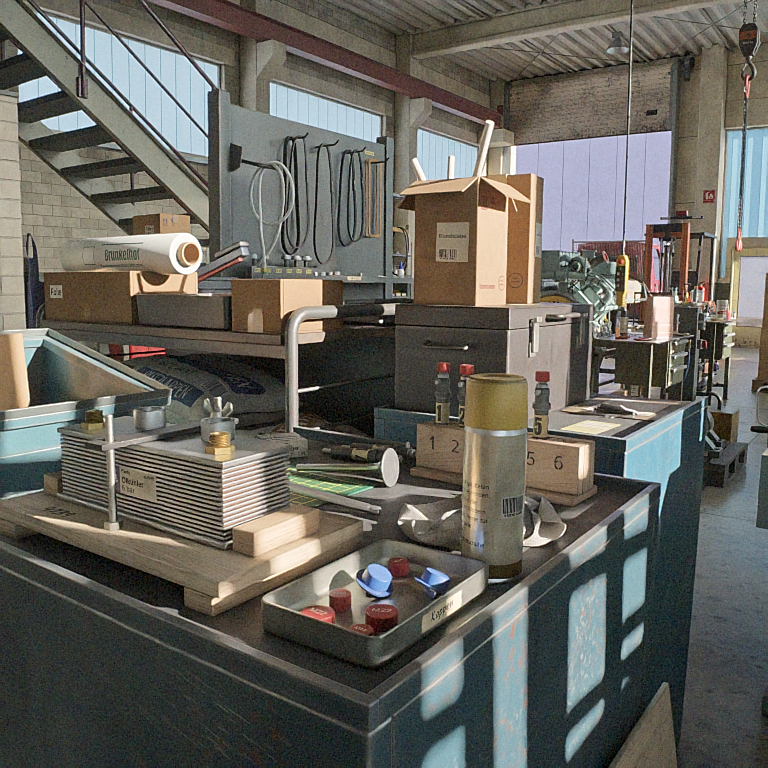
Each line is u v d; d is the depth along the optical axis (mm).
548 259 8338
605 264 8898
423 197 1554
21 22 4886
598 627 896
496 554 748
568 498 1022
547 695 775
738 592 2919
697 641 2511
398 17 13153
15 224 4831
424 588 724
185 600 691
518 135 16894
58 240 8826
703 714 2070
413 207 1638
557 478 1047
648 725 1053
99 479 857
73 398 1721
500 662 669
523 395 738
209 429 814
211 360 2124
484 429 735
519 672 707
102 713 702
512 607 679
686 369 7150
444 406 1177
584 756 902
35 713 783
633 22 12944
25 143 6101
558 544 872
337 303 1685
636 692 1078
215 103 2843
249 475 768
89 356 1689
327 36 12374
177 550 734
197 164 9966
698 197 14666
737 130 14490
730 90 14409
